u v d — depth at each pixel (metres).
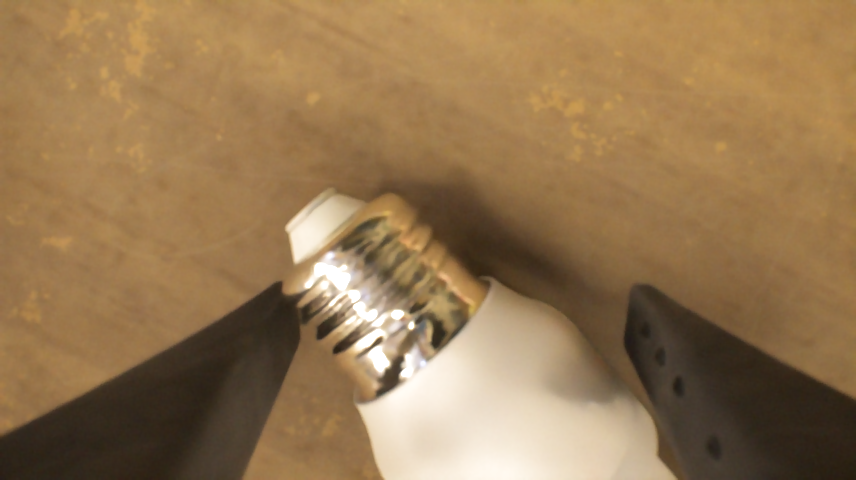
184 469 0.063
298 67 0.118
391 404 0.088
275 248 0.122
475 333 0.087
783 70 0.114
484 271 0.121
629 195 0.118
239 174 0.121
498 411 0.083
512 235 0.120
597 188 0.118
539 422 0.083
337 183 0.120
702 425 0.074
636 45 0.114
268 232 0.122
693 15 0.113
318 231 0.091
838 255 0.117
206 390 0.074
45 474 0.059
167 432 0.066
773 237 0.117
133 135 0.121
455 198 0.119
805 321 0.119
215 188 0.121
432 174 0.119
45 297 0.125
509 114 0.117
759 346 0.120
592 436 0.086
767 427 0.065
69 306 0.125
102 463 0.060
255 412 0.086
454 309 0.089
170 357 0.081
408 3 0.115
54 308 0.126
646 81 0.115
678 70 0.115
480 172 0.118
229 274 0.123
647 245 0.119
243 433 0.081
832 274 0.118
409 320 0.087
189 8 0.117
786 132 0.115
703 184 0.117
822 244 0.117
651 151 0.117
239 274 0.123
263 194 0.121
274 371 0.095
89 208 0.123
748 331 0.120
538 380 0.084
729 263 0.118
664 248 0.118
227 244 0.122
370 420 0.093
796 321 0.119
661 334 0.089
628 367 0.122
